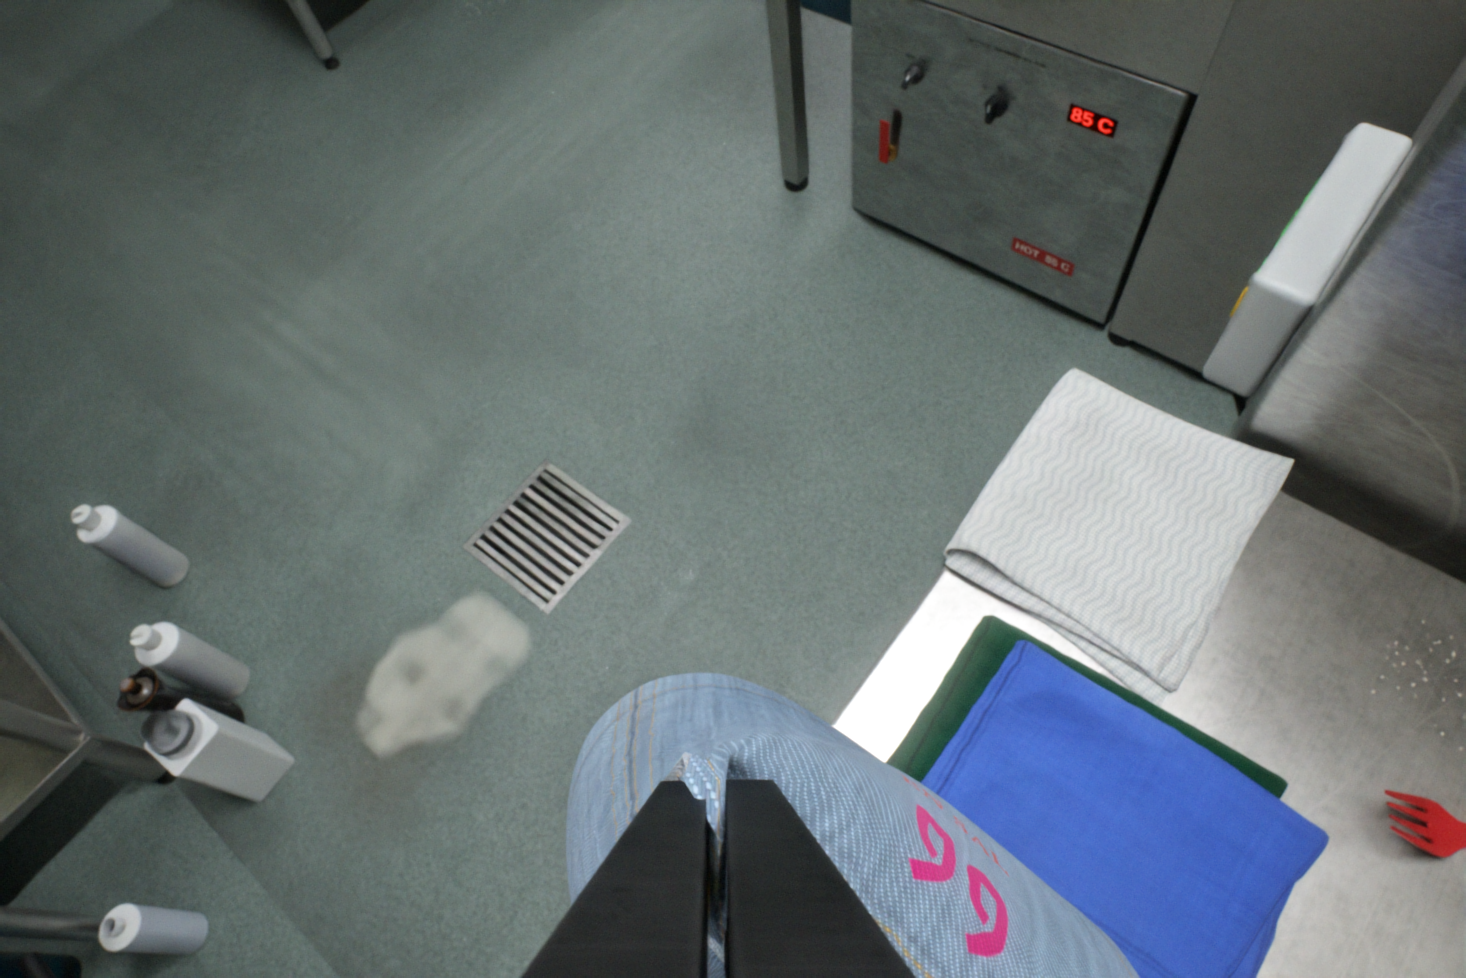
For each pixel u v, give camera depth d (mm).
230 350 1760
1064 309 1577
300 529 1538
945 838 168
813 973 70
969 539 561
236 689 1386
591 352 1651
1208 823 466
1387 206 427
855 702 539
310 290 1814
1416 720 498
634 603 1401
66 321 1855
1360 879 464
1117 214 1327
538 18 2176
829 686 1303
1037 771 491
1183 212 1251
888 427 1502
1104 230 1364
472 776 1299
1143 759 483
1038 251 1484
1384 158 553
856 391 1543
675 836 102
